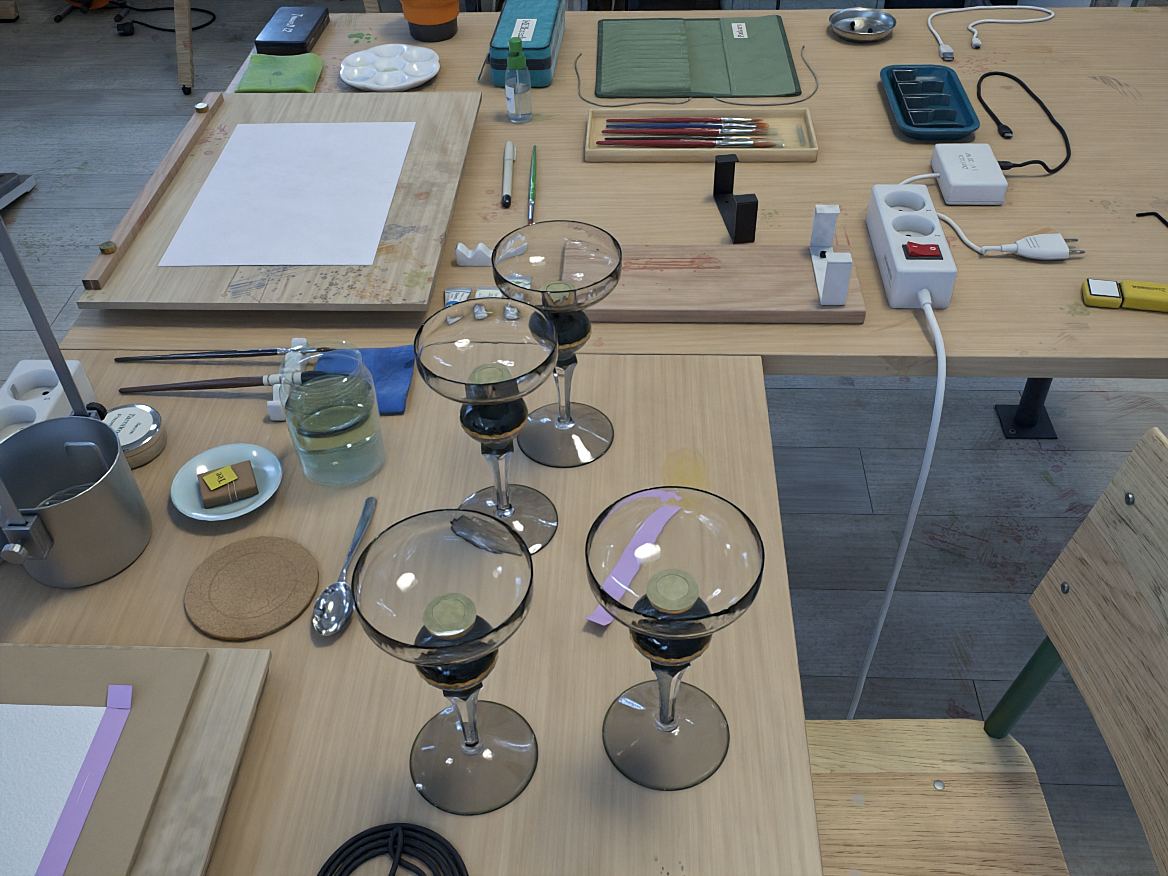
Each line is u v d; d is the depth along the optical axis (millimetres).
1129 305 1001
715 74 1397
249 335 1011
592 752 680
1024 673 942
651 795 657
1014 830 934
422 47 1444
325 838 642
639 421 908
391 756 681
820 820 945
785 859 625
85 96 3115
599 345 986
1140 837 1401
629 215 1150
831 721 1019
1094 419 1991
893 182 1186
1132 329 982
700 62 1425
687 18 1530
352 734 694
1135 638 778
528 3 1454
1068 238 1095
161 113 3021
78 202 2670
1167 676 744
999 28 1482
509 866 627
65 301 2357
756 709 700
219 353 973
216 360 984
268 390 951
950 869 910
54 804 626
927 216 1054
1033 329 986
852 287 1015
